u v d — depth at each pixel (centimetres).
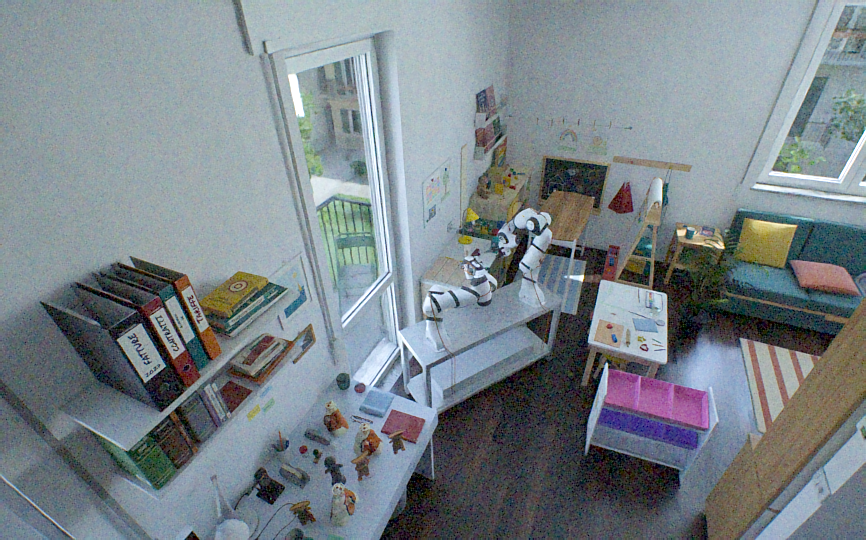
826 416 161.5
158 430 129.0
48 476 121.4
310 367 233.1
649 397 270.1
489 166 467.8
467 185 412.5
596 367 359.8
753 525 201.1
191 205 144.9
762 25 344.0
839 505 157.9
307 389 235.0
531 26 414.0
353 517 192.3
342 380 248.8
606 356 330.4
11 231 101.9
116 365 111.1
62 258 113.0
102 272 123.1
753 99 372.4
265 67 160.8
